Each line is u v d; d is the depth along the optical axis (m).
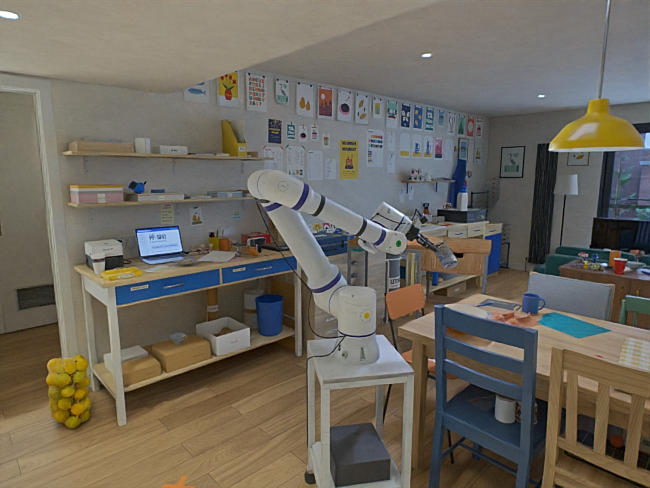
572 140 1.625
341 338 1.696
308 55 3.133
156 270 2.584
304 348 3.533
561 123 5.865
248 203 3.648
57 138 2.612
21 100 3.770
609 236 5.407
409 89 4.383
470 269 2.887
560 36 2.706
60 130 2.618
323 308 1.858
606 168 5.572
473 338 1.888
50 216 2.635
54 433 2.397
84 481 2.022
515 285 5.598
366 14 1.541
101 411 2.620
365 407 2.664
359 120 4.487
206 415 2.576
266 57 2.104
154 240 2.964
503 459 2.176
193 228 3.318
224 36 1.784
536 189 6.132
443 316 1.716
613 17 2.380
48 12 1.520
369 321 1.663
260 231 3.773
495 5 2.210
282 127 3.805
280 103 3.742
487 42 2.828
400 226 1.888
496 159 6.596
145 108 2.956
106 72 2.410
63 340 2.774
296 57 3.186
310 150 4.071
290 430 2.424
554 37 2.726
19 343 3.679
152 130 3.008
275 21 1.610
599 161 5.582
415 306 2.562
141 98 2.930
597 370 1.305
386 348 1.815
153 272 2.533
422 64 3.390
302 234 1.707
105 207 2.852
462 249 2.891
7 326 3.897
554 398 1.428
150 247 2.937
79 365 2.461
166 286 2.560
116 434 2.388
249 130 3.568
